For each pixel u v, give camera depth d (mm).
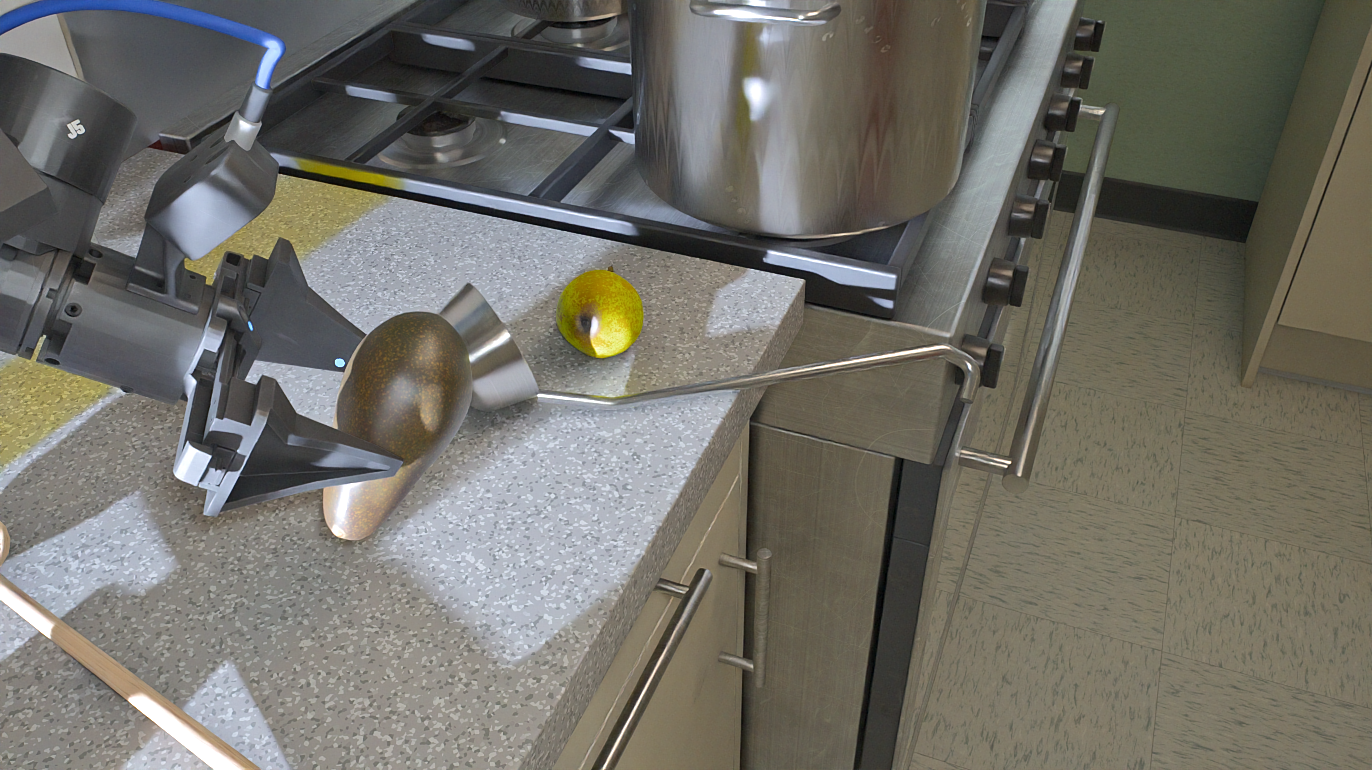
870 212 857
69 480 678
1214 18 2371
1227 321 2367
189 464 454
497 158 1070
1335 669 1668
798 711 1173
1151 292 2456
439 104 1077
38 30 895
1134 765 1547
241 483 502
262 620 591
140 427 716
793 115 802
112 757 527
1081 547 1868
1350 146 1869
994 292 1004
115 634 585
